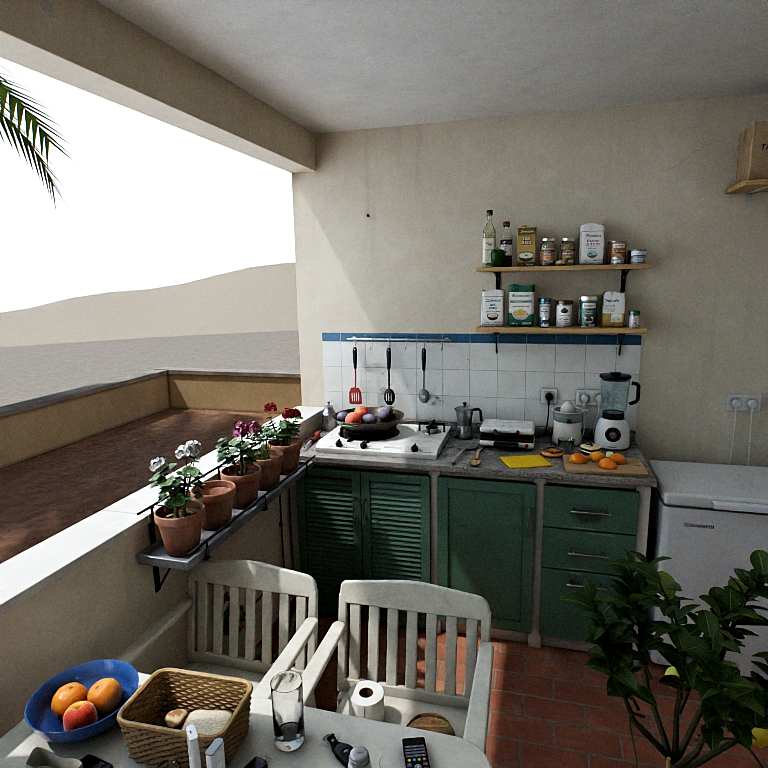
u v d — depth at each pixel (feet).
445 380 10.379
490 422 9.622
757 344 8.933
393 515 9.087
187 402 25.961
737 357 9.043
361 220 10.293
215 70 7.041
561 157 9.214
